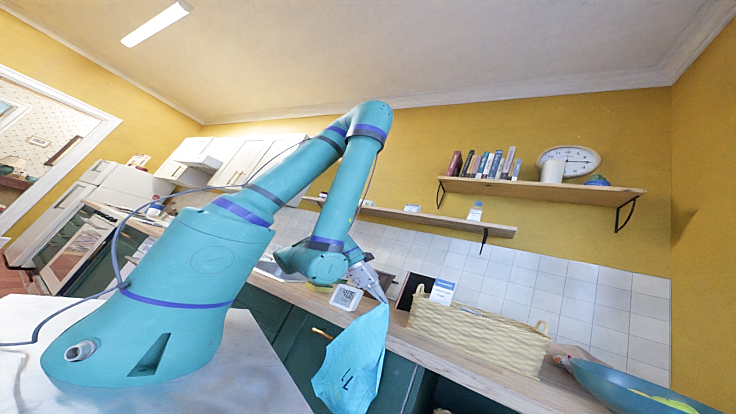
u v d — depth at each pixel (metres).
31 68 2.305
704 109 0.944
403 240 1.370
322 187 1.879
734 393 0.577
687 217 0.880
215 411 0.278
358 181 0.606
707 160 0.858
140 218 1.764
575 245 1.047
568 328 0.916
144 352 0.293
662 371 0.778
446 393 0.953
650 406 0.426
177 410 0.265
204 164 1.996
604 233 1.028
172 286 0.322
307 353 0.715
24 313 0.362
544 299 0.988
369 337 0.608
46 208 2.568
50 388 0.250
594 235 1.038
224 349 0.413
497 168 1.209
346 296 0.758
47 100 3.537
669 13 1.019
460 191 1.367
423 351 0.564
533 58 1.363
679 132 1.062
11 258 2.042
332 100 2.267
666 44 1.129
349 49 1.642
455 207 1.357
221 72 2.304
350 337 0.633
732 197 0.721
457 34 1.345
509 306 1.022
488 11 1.193
